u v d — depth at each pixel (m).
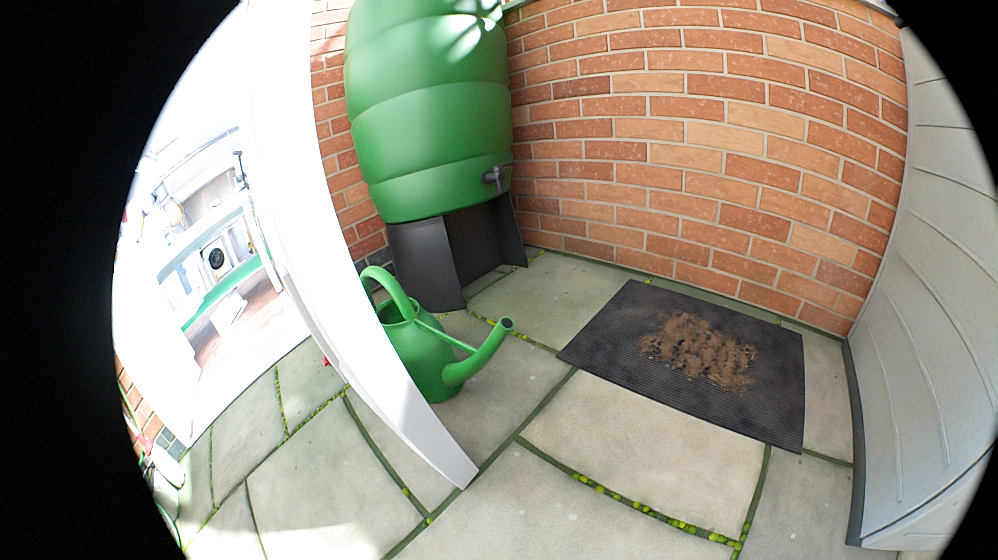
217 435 0.340
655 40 0.471
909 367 0.214
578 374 0.612
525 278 0.976
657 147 0.681
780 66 0.333
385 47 0.342
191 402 0.376
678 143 0.643
